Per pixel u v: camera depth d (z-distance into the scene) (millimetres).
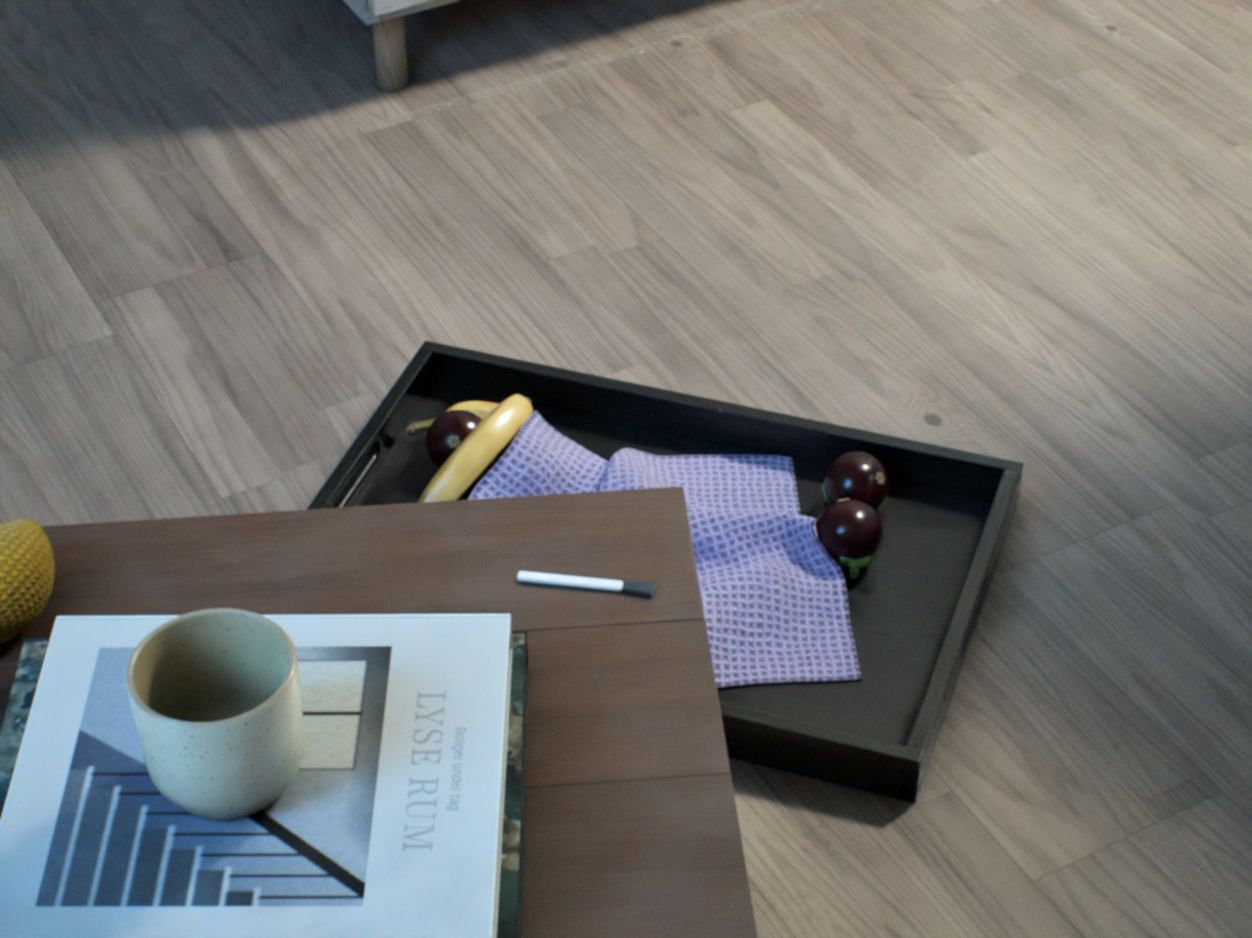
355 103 2751
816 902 1808
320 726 1189
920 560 2106
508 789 1191
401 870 1115
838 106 2735
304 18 2914
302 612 1335
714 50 2841
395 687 1211
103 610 1338
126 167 2647
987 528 2076
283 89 2779
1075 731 1947
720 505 2163
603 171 2630
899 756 1862
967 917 1795
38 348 2380
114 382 2334
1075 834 1859
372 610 1336
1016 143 2668
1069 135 2681
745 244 2513
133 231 2545
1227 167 2626
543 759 1245
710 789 1227
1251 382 2316
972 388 2313
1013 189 2593
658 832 1204
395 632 1243
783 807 1885
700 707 1274
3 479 2217
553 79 2790
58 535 1389
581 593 1346
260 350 2373
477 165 2642
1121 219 2545
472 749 1176
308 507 2107
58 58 2843
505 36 2873
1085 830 1862
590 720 1267
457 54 2839
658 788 1228
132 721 1193
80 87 2788
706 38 2864
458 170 2634
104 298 2447
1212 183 2600
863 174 2620
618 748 1250
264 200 2590
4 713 1237
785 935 1783
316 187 2610
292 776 1138
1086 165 2631
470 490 2188
